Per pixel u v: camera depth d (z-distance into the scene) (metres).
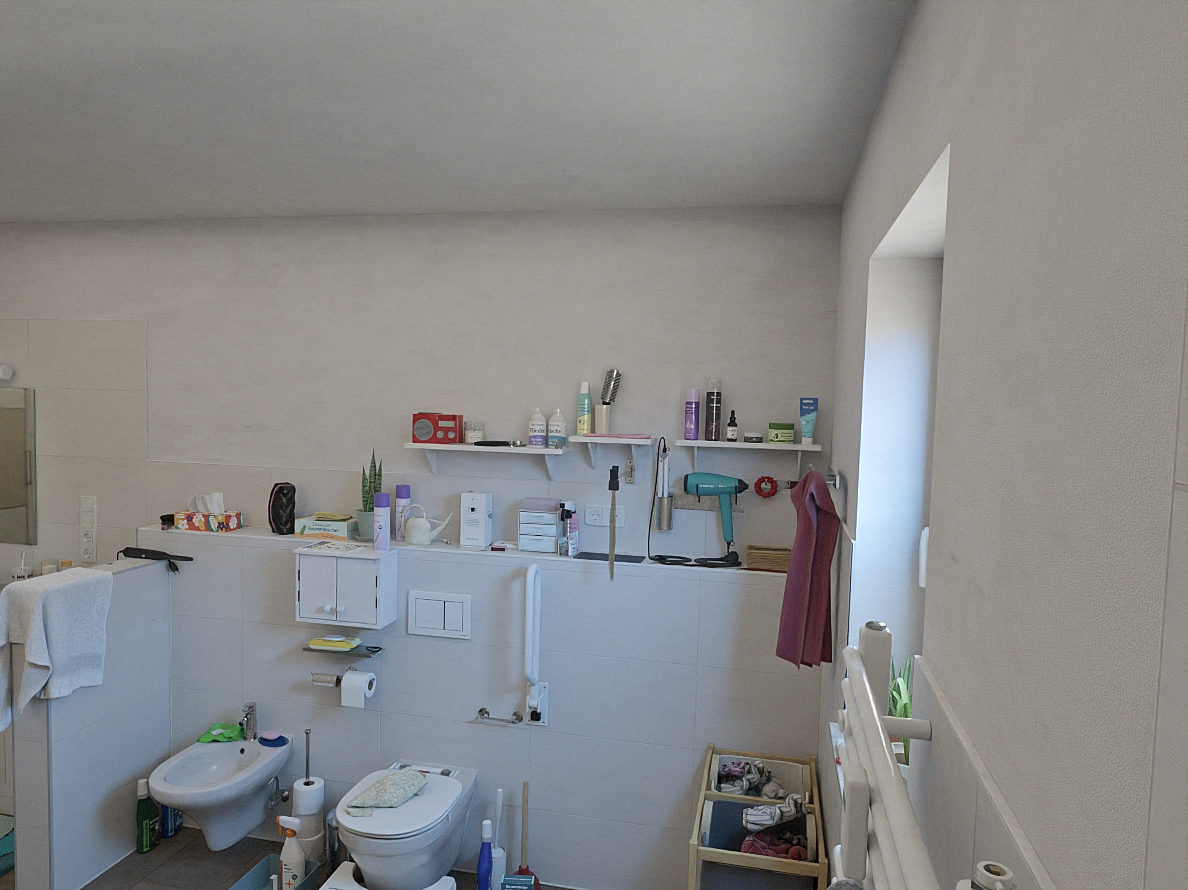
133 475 3.541
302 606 3.032
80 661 2.882
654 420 3.042
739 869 2.203
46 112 2.103
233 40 1.632
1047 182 0.656
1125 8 0.518
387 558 3.004
